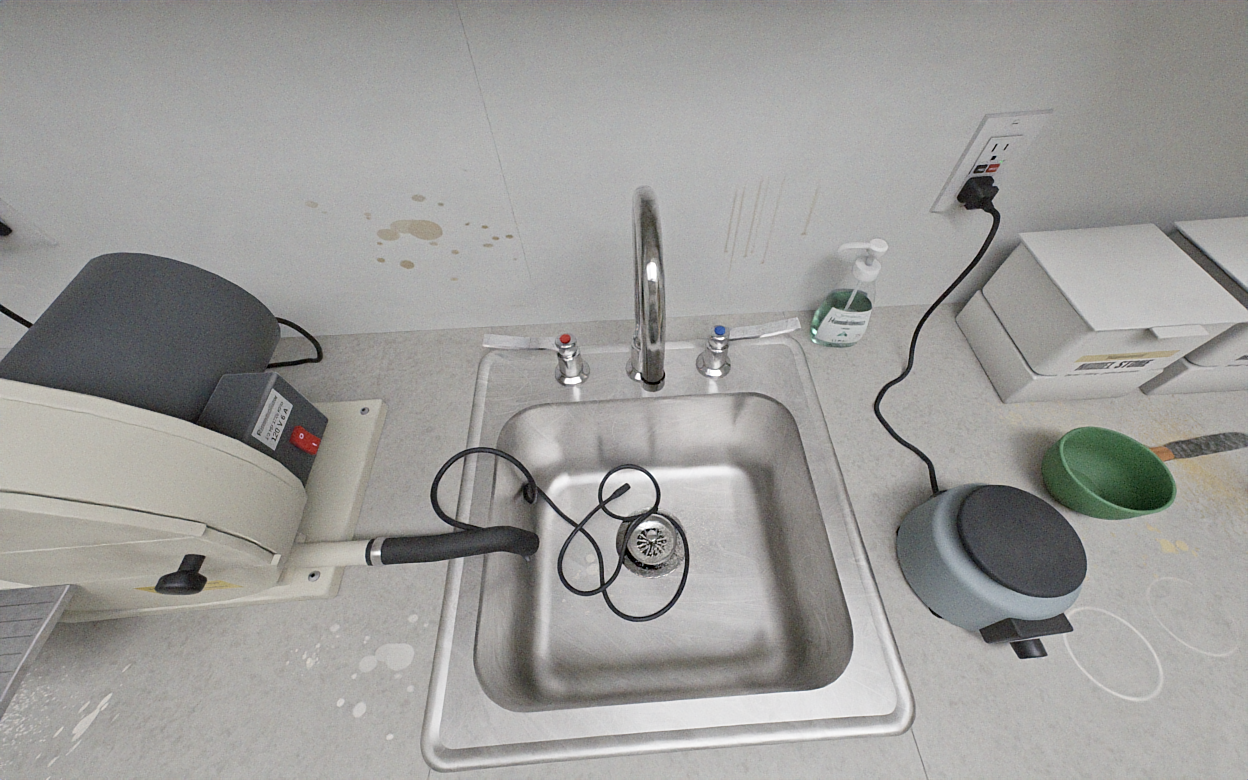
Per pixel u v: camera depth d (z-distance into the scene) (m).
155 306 0.435
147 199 0.536
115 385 0.393
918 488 0.589
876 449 0.619
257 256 0.603
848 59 0.460
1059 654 0.492
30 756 0.454
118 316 0.418
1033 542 0.449
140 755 0.453
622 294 0.698
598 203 0.570
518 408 0.653
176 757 0.451
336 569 0.522
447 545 0.517
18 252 0.584
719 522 0.771
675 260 0.651
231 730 0.460
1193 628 0.507
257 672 0.485
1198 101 0.526
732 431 0.748
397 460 0.612
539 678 0.645
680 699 0.470
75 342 0.397
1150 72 0.497
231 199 0.539
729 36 0.437
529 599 0.693
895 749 0.449
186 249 0.590
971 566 0.457
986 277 0.718
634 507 0.787
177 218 0.555
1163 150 0.569
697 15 0.423
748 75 0.465
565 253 0.629
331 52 0.430
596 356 0.701
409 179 0.530
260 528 0.394
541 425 0.693
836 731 0.452
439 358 0.703
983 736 0.455
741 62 0.455
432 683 0.474
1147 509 0.524
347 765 0.444
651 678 0.649
